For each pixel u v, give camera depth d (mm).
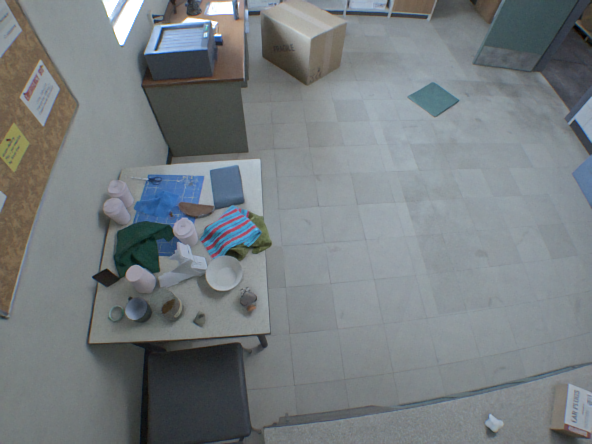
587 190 2584
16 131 860
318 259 2208
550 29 3020
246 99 2981
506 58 3401
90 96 1336
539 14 2884
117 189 1399
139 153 1912
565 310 2082
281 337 1941
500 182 2635
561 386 981
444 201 2501
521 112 3143
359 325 1997
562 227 2439
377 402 1776
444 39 3766
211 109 2209
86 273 1255
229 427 1282
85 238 1268
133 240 1371
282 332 1957
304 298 2069
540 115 3149
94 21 1339
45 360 938
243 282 1343
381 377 1846
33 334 900
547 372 1709
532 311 2075
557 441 919
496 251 2299
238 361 1420
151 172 1604
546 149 2888
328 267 2183
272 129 2797
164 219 1470
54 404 944
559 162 2814
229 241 1385
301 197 2454
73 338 1114
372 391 1806
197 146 2519
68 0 1113
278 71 3220
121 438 1350
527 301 2111
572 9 2827
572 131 3069
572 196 2613
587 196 2590
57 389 974
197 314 1226
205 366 1400
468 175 2651
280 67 3223
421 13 3891
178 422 1277
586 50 4107
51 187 1056
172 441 1238
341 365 1874
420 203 2480
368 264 2206
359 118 2919
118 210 1353
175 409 1302
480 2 4182
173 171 1613
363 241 2292
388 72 3310
